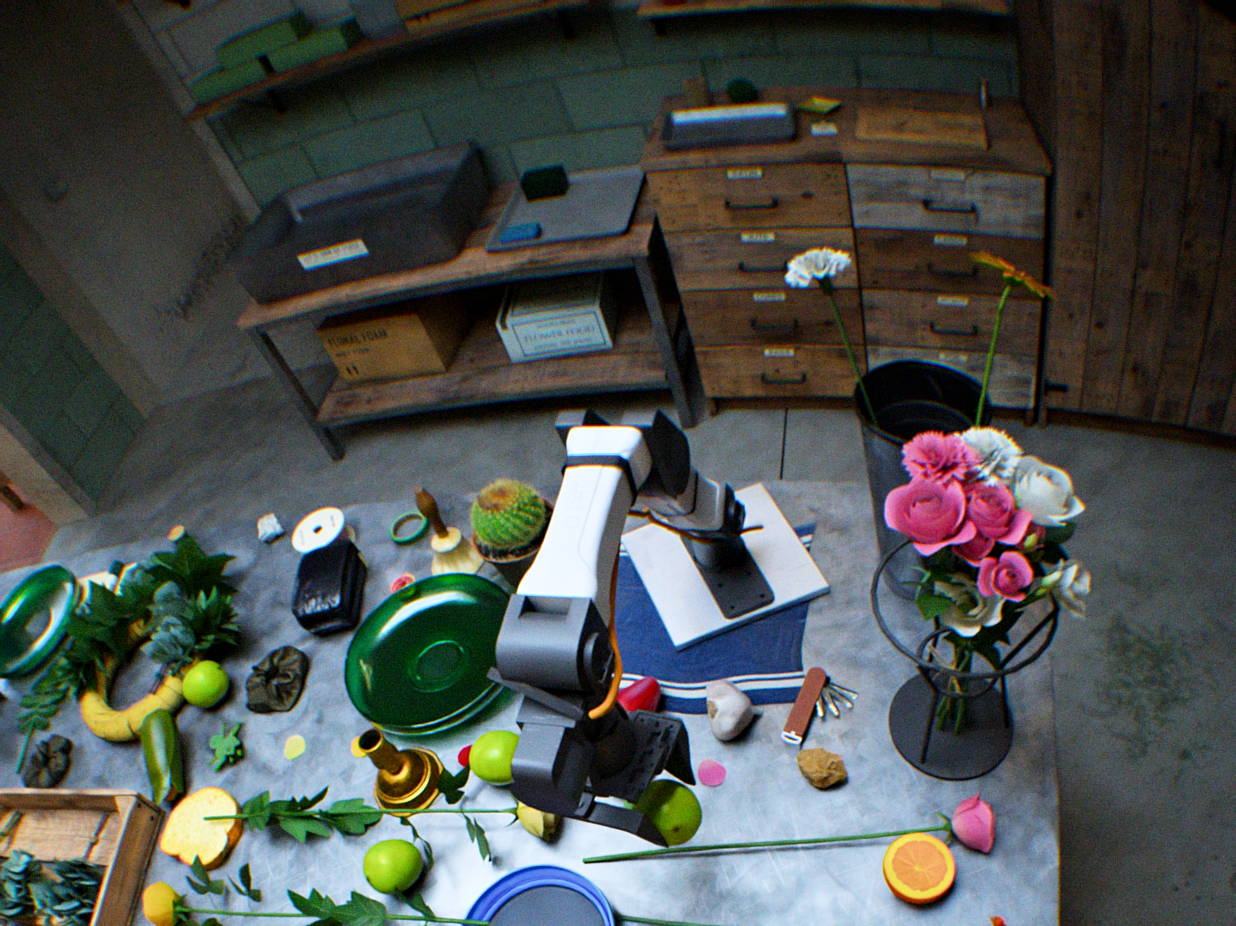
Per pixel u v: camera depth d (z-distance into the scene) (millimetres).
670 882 1082
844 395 2311
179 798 1318
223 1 1533
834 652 1131
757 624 1170
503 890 1113
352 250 2050
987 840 967
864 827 1046
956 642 867
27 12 1856
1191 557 2003
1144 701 1918
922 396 934
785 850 1061
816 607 1159
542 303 2360
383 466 2785
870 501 1198
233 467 3019
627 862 1103
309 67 1624
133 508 3118
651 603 1221
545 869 1099
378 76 1851
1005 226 1638
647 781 863
